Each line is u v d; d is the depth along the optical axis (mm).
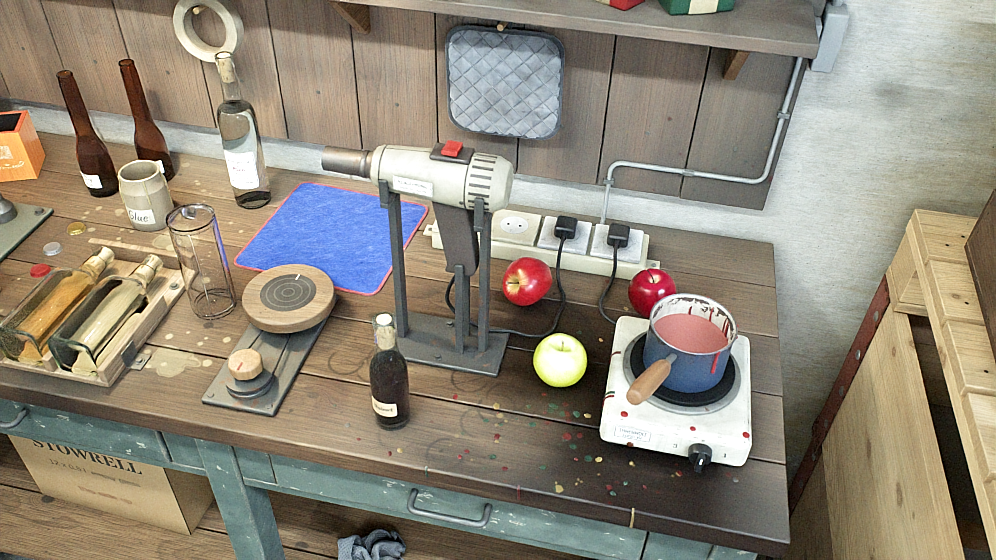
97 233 1425
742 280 1385
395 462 1084
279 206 1497
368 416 1140
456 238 1086
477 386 1188
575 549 1195
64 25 1460
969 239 1238
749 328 1297
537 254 1380
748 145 1326
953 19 1172
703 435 1054
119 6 1410
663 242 1457
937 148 1303
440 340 1244
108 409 1146
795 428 1784
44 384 1165
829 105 1295
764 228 1469
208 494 1748
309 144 1564
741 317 1316
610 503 1046
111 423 1236
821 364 1647
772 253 1443
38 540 1688
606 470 1084
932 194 1356
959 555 1018
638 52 1264
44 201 1490
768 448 1120
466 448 1104
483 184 1001
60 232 1424
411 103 1411
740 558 1113
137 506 1685
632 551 1160
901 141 1308
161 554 1673
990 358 1076
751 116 1293
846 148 1336
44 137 1652
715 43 1077
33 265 1357
